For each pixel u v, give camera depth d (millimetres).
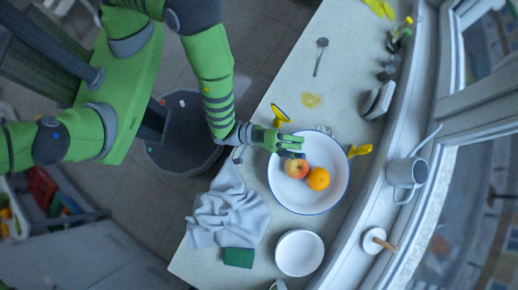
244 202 620
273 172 606
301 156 475
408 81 575
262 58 1691
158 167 1283
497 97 261
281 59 1691
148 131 1110
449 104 439
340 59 717
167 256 1429
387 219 506
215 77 368
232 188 617
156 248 1437
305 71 706
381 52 728
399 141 542
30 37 236
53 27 350
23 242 526
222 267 600
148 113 1073
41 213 1222
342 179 586
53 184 1244
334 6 763
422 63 589
